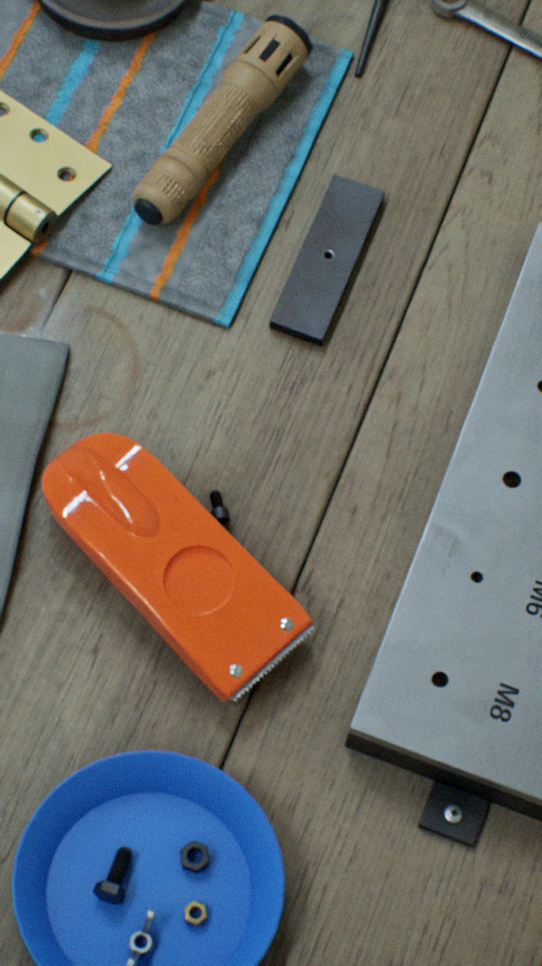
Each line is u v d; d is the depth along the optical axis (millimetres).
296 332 1020
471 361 1024
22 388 995
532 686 915
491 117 1092
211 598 929
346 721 936
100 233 1044
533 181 1075
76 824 906
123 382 1011
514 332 998
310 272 1034
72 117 1076
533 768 898
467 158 1091
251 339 1024
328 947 889
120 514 935
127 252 1039
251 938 879
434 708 909
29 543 970
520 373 988
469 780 905
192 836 906
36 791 916
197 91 1087
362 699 910
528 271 1014
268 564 970
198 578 933
